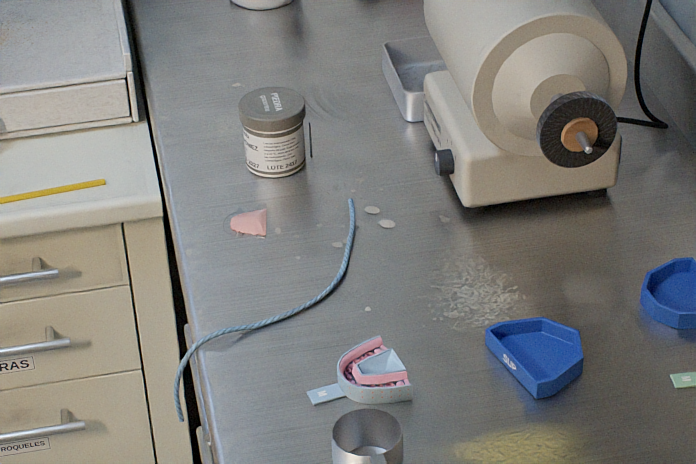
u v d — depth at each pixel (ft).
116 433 6.530
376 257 5.148
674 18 5.943
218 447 4.431
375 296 4.976
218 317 4.916
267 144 5.478
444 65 6.167
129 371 6.370
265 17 6.579
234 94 6.059
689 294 4.905
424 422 4.483
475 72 4.956
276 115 5.433
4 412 6.352
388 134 5.777
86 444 6.531
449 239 5.217
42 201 5.792
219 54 6.327
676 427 4.428
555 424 4.456
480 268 5.078
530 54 4.916
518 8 4.952
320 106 5.961
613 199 5.376
